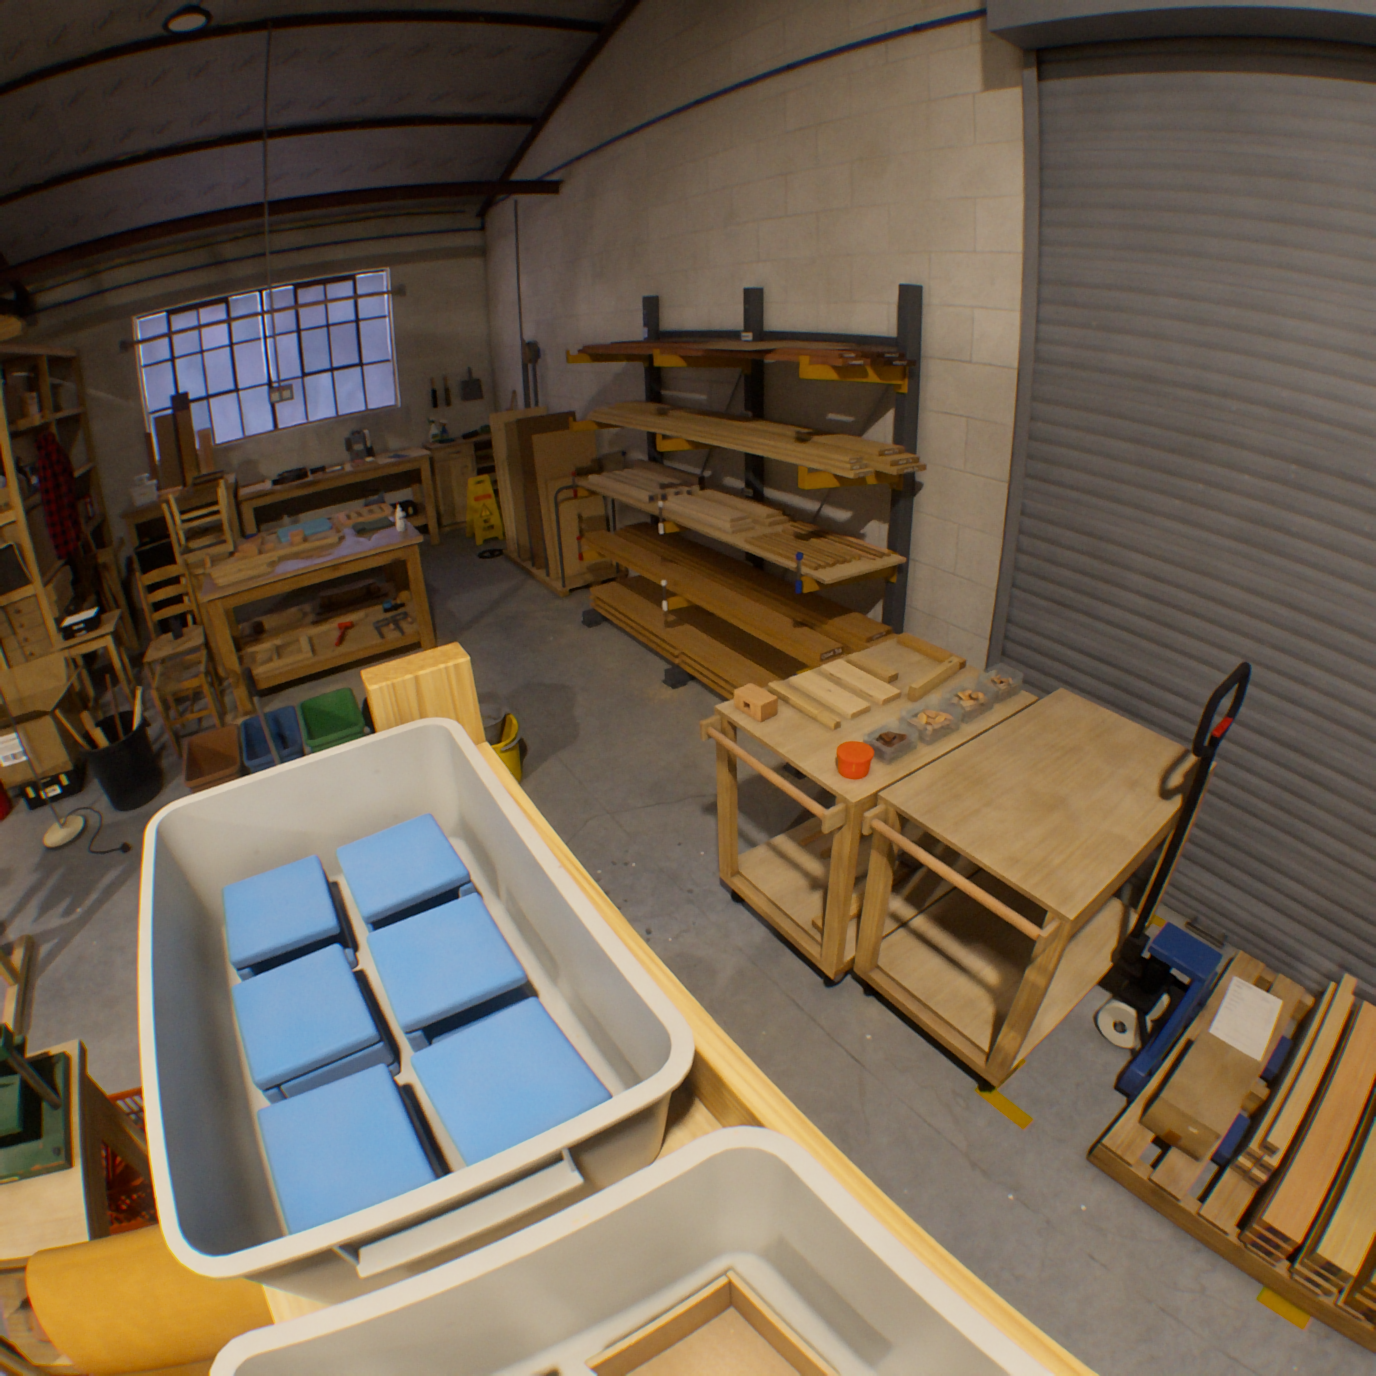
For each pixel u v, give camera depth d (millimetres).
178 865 415
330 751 496
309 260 5322
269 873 452
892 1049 1974
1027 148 1955
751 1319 234
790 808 3064
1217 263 1658
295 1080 318
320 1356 154
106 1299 364
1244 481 1828
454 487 6805
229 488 5164
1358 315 1349
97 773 2713
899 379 2764
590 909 367
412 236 5817
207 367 5202
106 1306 358
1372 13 732
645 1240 238
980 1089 1814
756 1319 227
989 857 1571
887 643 2584
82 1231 590
